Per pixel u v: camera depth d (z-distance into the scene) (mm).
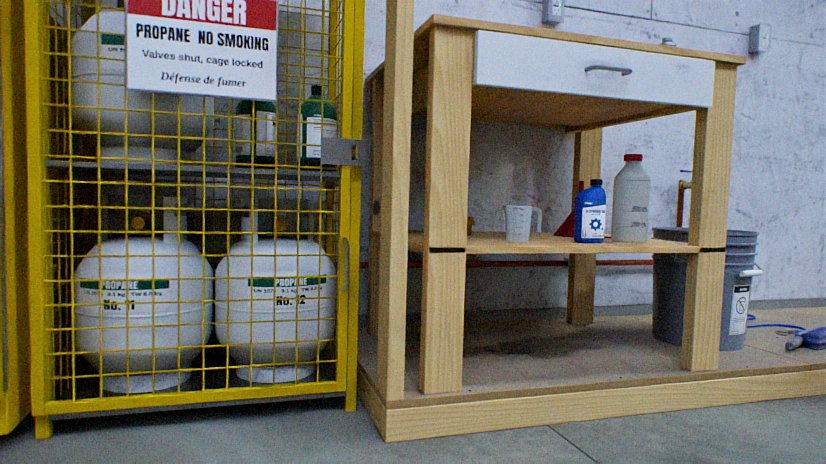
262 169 1207
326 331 1376
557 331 1803
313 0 1672
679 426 1272
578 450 1133
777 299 2343
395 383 1138
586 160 1876
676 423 1289
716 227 1390
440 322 1181
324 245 1736
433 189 1154
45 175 1084
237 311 1288
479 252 1196
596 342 1673
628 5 2008
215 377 1374
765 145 2254
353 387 1303
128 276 1186
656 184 2103
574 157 1898
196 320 1287
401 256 1122
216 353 1582
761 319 2094
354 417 1271
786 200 2310
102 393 1244
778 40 2235
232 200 1557
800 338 1674
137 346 1196
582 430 1234
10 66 1038
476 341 1645
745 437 1221
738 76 2186
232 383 1334
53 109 1276
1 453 1051
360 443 1137
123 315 1186
